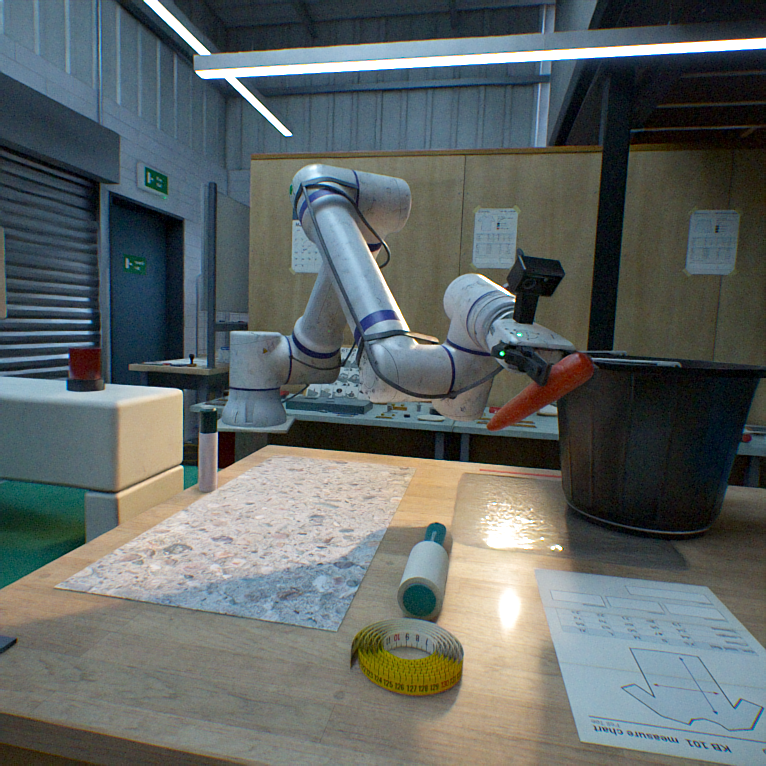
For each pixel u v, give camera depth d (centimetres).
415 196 275.8
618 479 81.0
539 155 262.3
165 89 460.1
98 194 376.4
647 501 79.6
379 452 291.8
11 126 287.1
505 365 74.4
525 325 78.8
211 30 527.0
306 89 539.3
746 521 90.7
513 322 79.6
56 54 345.4
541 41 197.7
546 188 263.0
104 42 386.4
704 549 78.1
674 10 205.3
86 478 86.2
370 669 46.5
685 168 250.1
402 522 84.0
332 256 106.8
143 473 92.0
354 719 41.9
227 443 330.0
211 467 94.7
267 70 222.0
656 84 258.1
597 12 261.3
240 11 524.6
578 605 60.6
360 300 97.4
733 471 257.6
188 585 61.5
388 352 87.2
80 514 108.5
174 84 471.7
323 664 48.5
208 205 261.2
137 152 420.0
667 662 50.7
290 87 542.3
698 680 48.3
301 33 540.8
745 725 42.9
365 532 79.1
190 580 62.7
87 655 48.5
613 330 263.1
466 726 41.7
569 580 66.6
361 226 130.3
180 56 475.3
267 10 521.0
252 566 66.9
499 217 268.5
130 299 447.5
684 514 79.3
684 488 78.3
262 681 45.9
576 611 59.3
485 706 44.0
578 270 263.4
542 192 263.5
